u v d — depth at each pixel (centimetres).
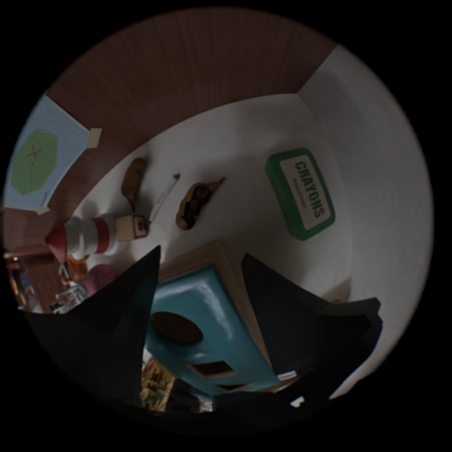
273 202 17.9
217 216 18.2
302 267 17.7
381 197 9.7
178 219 16.1
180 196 18.4
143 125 14.9
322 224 14.5
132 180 16.7
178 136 18.4
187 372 6.8
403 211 5.2
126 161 18.8
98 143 12.0
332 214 14.4
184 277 6.8
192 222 18.0
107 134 11.9
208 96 15.0
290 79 13.0
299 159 14.6
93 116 7.6
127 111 10.7
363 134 9.1
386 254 9.0
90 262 19.2
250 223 18.0
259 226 18.0
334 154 17.1
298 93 17.1
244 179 18.0
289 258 17.8
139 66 5.3
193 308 6.8
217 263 8.4
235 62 9.0
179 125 18.4
